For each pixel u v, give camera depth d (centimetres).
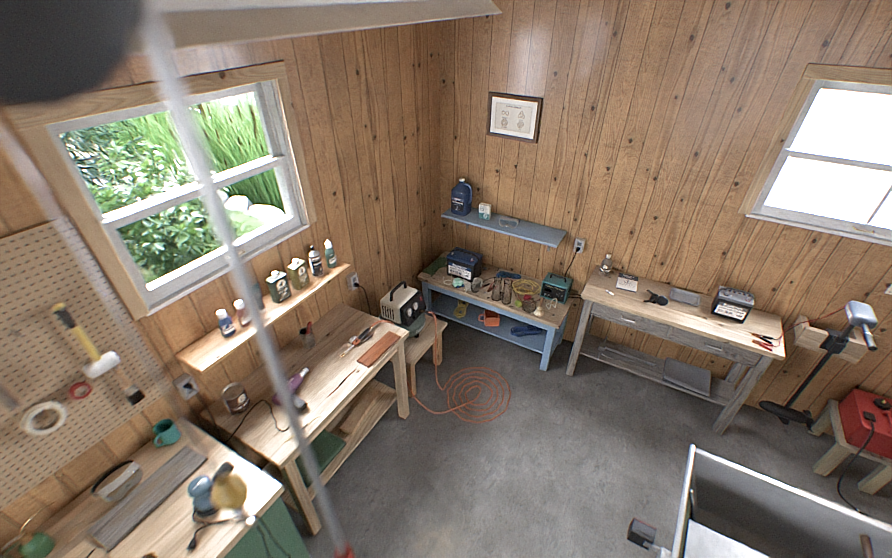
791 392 301.2
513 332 365.1
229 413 211.5
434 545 240.2
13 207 127.5
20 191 127.8
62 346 147.8
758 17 207.6
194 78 159.6
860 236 233.8
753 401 319.9
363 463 280.4
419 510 256.0
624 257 309.9
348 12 81.4
